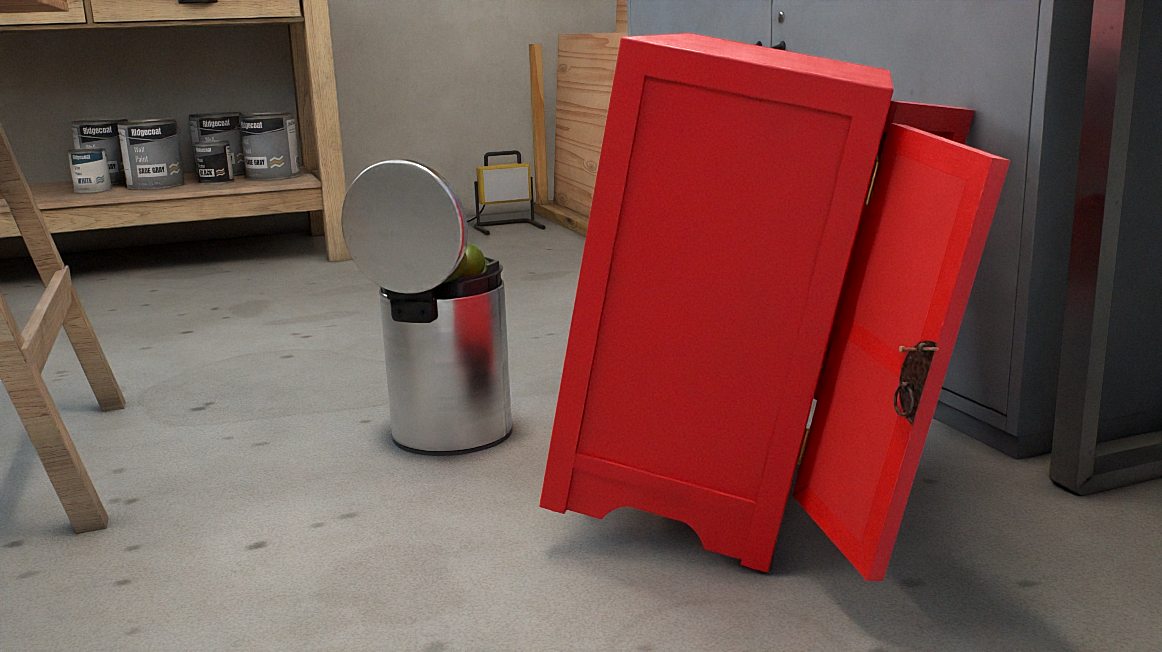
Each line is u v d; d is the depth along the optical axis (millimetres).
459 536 1437
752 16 2177
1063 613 1199
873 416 1148
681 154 1193
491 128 3953
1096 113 1366
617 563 1348
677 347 1258
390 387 1740
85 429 1895
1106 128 1354
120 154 3317
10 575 1375
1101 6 1337
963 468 1595
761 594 1262
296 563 1379
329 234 3237
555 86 3998
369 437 1807
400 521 1488
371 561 1377
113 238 3599
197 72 3561
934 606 1223
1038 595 1238
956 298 1036
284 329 2509
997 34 1533
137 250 3559
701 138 1183
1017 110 1515
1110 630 1162
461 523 1475
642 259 1239
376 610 1258
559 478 1342
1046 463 1602
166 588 1327
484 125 3942
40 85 3411
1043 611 1204
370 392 2038
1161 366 1671
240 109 3636
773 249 1196
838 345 1227
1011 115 1527
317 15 3069
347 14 3679
